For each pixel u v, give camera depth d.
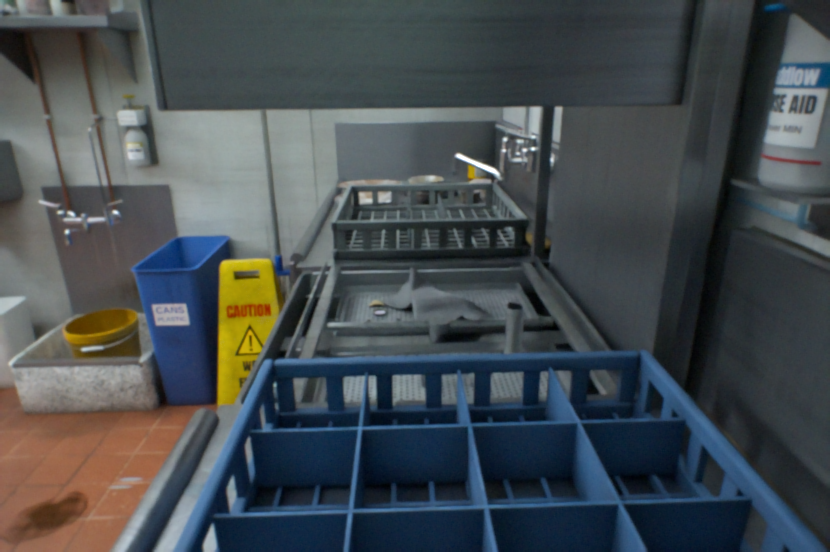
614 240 0.935
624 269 0.895
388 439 0.583
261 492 0.608
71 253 2.509
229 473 0.509
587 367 0.699
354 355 1.042
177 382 2.246
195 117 2.329
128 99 2.237
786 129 0.486
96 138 2.344
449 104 0.625
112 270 2.544
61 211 2.355
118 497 1.794
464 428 0.581
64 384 2.199
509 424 0.582
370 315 1.216
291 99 0.618
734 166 0.720
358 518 0.469
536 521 0.477
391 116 2.355
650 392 0.689
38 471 1.916
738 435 0.674
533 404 0.718
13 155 2.349
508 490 0.591
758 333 0.632
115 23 2.015
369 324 1.060
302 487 0.609
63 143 2.347
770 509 0.454
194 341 2.178
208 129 2.348
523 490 0.607
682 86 0.627
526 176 1.798
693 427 0.574
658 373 0.653
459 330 1.115
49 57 2.228
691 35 0.609
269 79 0.609
